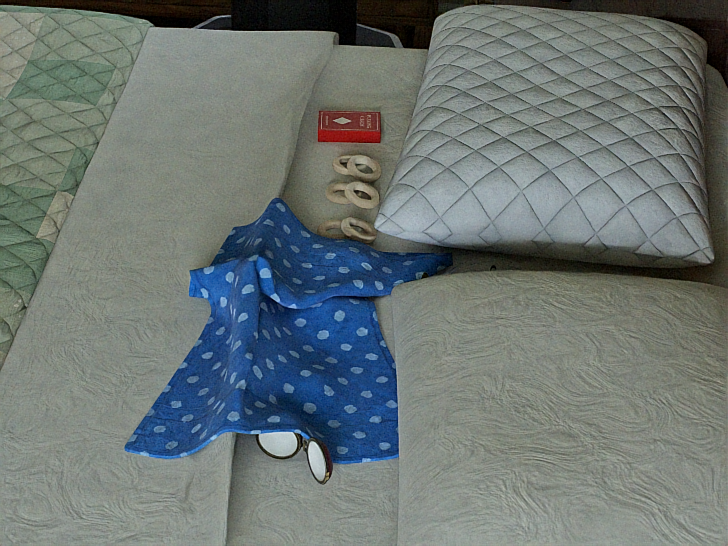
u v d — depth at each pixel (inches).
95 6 155.32
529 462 63.77
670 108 91.17
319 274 83.07
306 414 74.59
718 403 67.56
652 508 61.88
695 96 94.90
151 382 76.67
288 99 100.23
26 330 80.01
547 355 70.41
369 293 82.67
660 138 88.10
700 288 77.05
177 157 95.09
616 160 85.86
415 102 102.15
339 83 104.03
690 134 90.30
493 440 65.19
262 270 78.45
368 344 79.76
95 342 79.32
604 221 83.70
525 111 89.82
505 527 60.79
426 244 88.01
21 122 96.57
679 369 69.53
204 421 72.62
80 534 67.75
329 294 80.90
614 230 83.60
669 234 83.34
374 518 69.31
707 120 100.74
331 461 70.12
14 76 101.78
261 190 91.22
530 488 62.39
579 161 85.54
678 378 68.91
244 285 77.35
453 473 63.79
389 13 153.74
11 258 84.30
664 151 87.24
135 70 104.33
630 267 86.63
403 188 85.84
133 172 93.49
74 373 77.16
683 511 61.82
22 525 68.13
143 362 78.00
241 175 93.33
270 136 96.34
